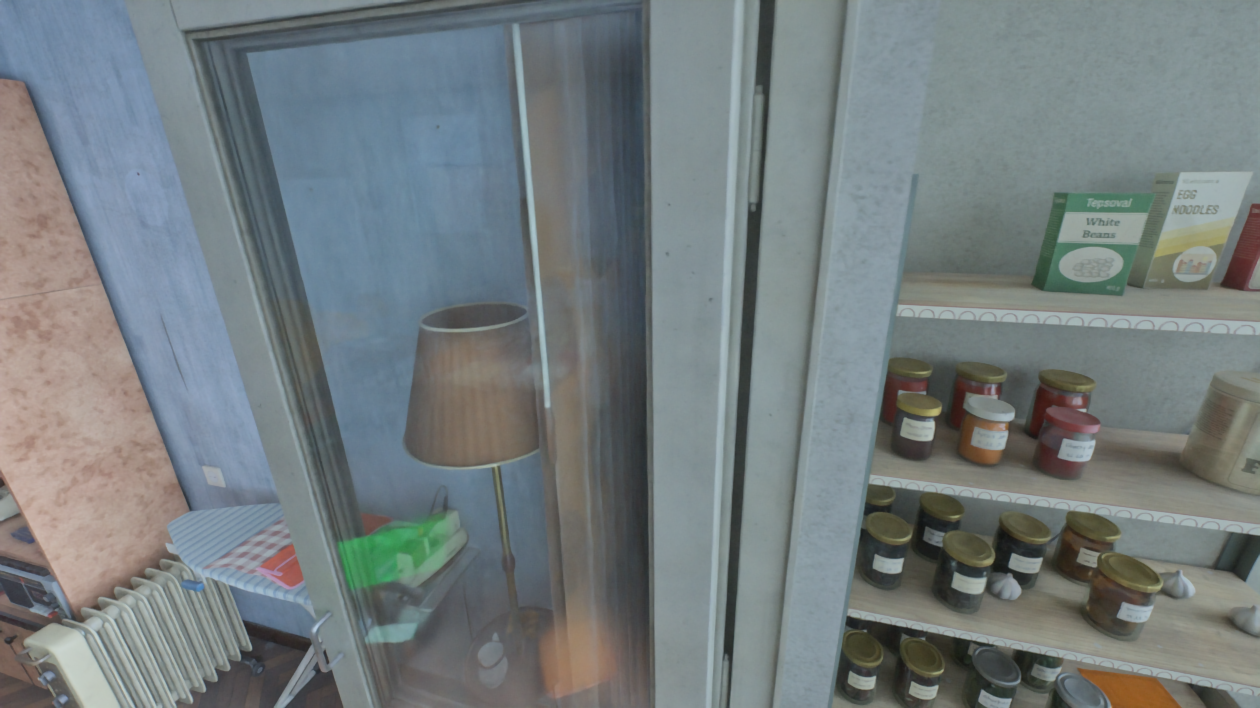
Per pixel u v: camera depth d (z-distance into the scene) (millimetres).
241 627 1948
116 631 1555
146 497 1810
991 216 946
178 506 1913
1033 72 860
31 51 1428
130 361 1736
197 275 1548
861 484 682
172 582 1713
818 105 501
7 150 1424
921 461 888
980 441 858
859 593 987
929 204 966
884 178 555
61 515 1592
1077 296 782
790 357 594
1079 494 791
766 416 627
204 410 1757
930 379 1073
